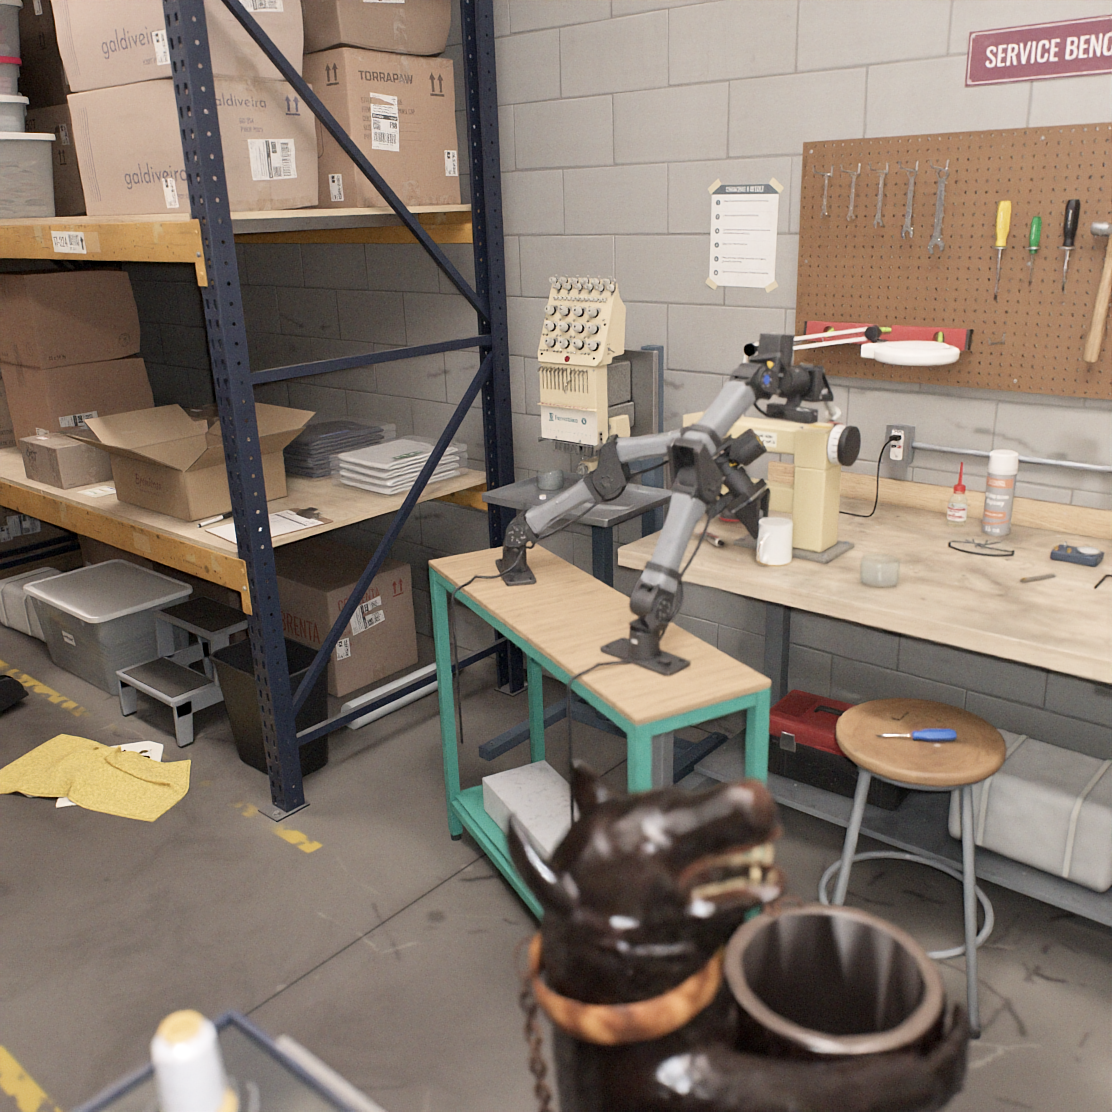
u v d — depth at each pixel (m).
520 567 2.593
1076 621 2.069
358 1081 2.180
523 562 2.596
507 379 3.528
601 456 2.444
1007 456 2.527
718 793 1.117
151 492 3.348
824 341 2.818
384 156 3.110
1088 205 2.374
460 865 2.883
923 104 2.570
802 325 2.908
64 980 2.495
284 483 3.471
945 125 2.550
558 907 1.149
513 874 2.616
